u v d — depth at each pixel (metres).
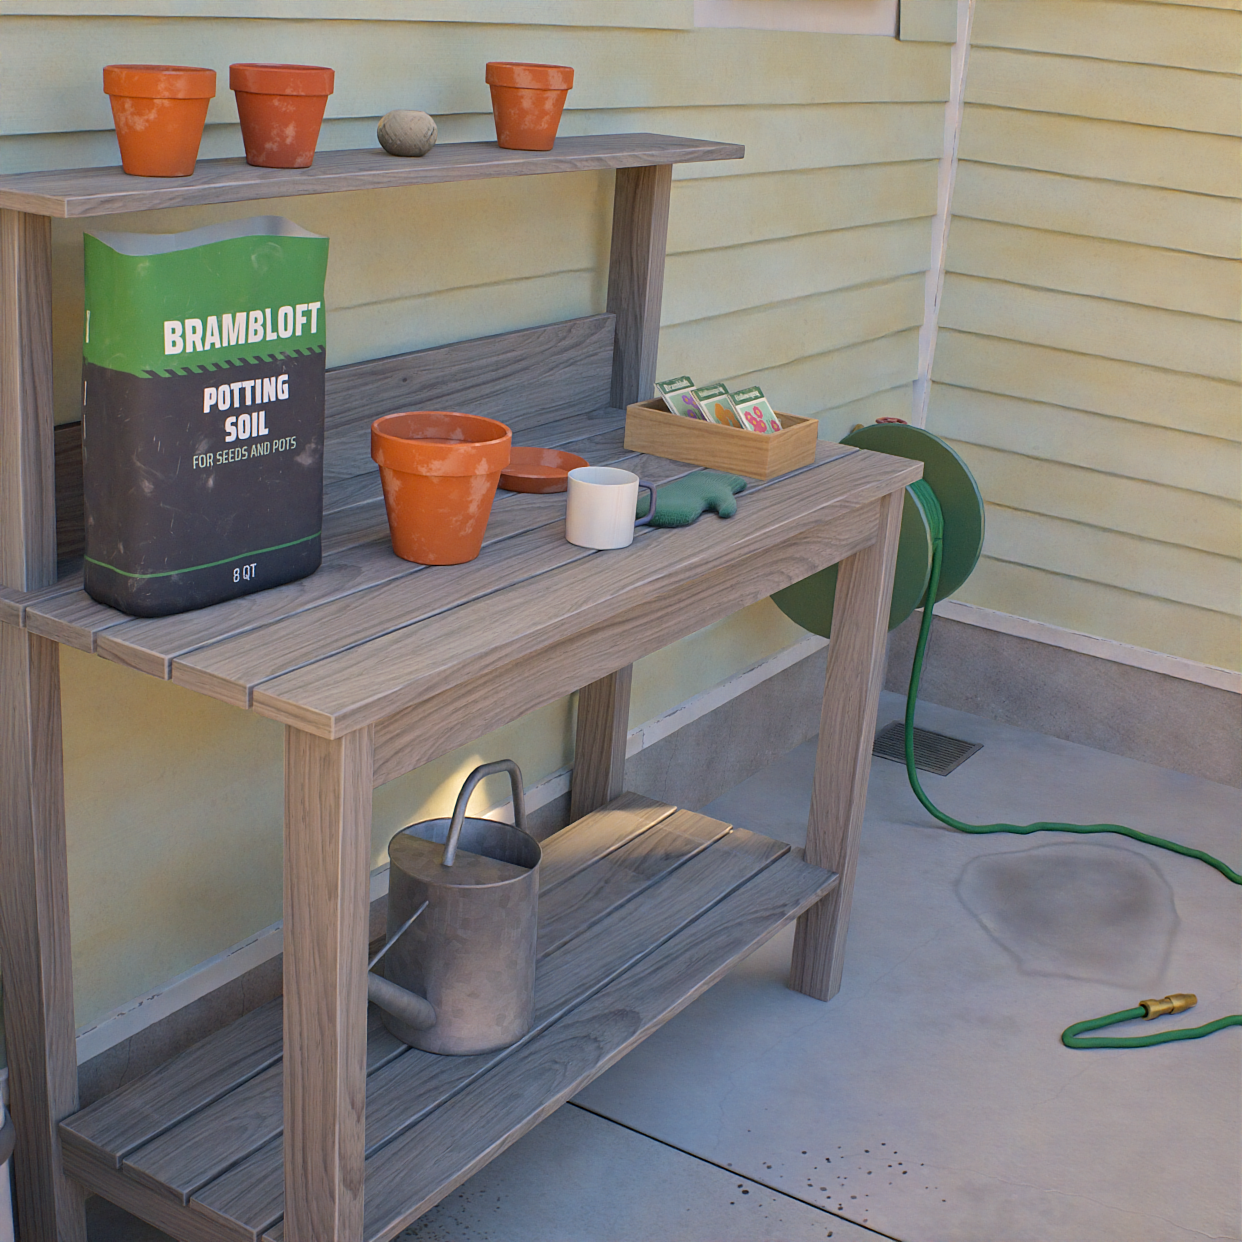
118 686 2.082
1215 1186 2.406
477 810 2.784
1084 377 3.676
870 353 3.629
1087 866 3.309
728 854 2.763
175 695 2.162
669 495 2.229
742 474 2.424
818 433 3.507
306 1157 1.776
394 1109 2.080
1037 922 3.092
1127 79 3.483
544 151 2.281
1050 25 3.534
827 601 3.215
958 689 3.982
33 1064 1.990
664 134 2.792
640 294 2.672
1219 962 2.998
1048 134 3.593
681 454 2.467
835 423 3.564
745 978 2.852
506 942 2.169
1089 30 3.496
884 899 3.135
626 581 1.970
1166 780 3.708
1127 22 3.455
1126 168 3.522
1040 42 3.550
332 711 1.575
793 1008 2.777
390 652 1.719
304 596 1.848
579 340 2.635
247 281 1.721
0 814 1.908
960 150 3.693
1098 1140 2.494
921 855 3.306
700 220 2.940
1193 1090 2.627
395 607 1.837
